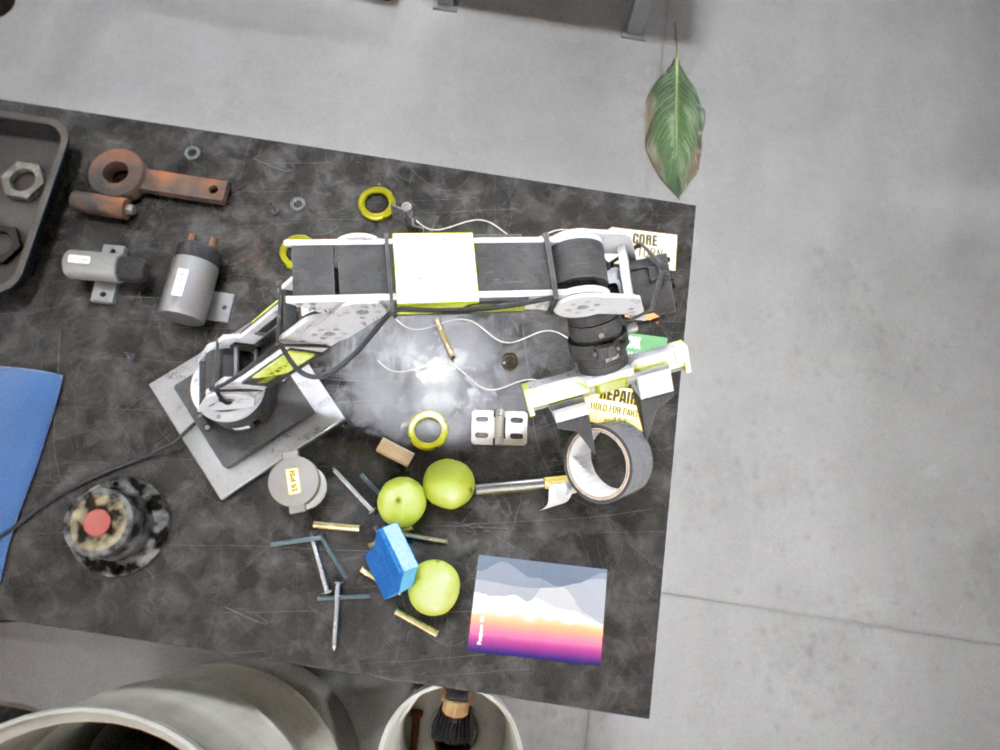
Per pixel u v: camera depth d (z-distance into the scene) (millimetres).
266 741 1262
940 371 2170
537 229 1141
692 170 2302
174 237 1116
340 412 1045
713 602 1980
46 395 1036
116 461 1028
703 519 2035
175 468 1028
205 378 900
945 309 2222
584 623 994
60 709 1045
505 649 982
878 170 2335
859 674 1946
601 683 976
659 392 813
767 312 2199
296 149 1161
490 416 1060
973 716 1930
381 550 930
